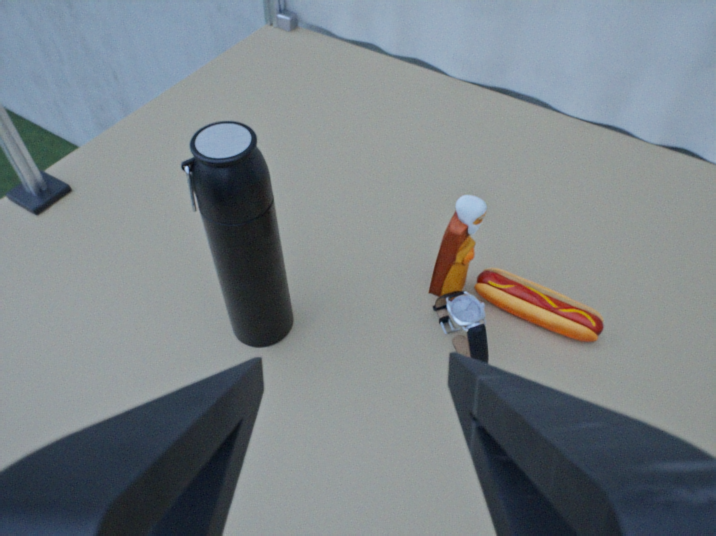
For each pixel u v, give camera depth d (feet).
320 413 1.918
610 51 2.721
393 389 1.979
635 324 2.168
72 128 7.068
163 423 0.313
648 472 0.243
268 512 1.710
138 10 4.814
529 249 2.411
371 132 2.923
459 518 1.705
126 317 2.162
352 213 2.539
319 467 1.799
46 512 0.223
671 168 2.764
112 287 2.255
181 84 3.188
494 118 3.013
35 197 2.526
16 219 2.492
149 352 2.064
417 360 2.055
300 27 3.621
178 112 3.016
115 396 1.950
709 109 2.684
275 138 2.882
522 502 0.358
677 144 2.866
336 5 3.420
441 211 2.554
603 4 2.606
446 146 2.855
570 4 2.722
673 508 0.223
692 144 2.833
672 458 0.255
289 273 2.311
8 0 5.918
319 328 2.140
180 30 4.675
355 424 1.894
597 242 2.441
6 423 1.883
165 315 2.170
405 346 2.093
